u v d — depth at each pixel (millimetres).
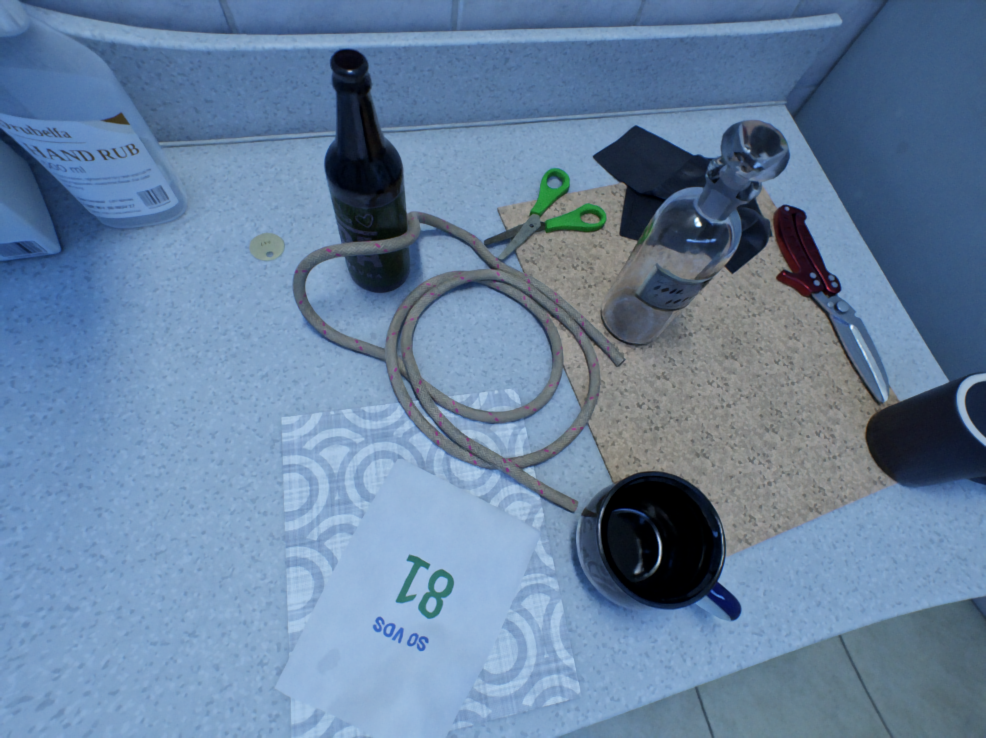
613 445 485
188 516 412
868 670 1333
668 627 435
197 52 469
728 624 443
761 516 481
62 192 501
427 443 460
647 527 452
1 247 454
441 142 598
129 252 489
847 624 459
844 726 1276
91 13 459
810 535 485
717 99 681
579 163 619
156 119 514
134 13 461
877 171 676
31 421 422
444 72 546
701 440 501
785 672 1299
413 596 410
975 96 583
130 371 447
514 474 443
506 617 416
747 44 614
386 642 396
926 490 522
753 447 506
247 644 385
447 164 587
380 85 540
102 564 391
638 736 1197
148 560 396
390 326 485
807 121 761
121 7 457
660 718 1217
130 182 453
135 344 457
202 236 506
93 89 440
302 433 447
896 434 494
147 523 405
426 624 403
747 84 671
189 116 519
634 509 455
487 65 551
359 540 419
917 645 1377
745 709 1253
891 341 588
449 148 597
